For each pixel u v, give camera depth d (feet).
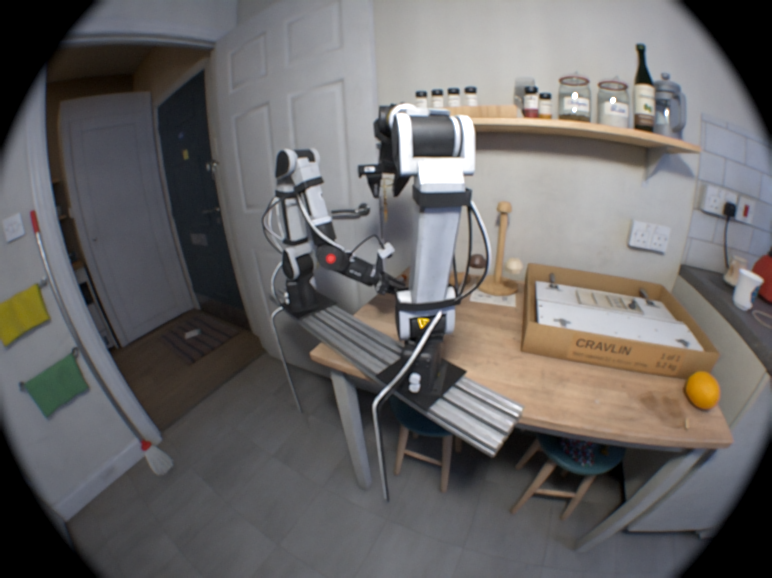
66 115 3.246
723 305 1.368
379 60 2.843
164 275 7.087
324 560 2.262
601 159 2.274
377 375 1.695
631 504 1.469
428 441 3.850
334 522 2.724
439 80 2.684
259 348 6.174
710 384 1.032
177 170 5.782
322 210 2.061
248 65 3.146
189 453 3.434
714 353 1.188
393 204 3.624
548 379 1.680
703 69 1.176
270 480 3.219
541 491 2.361
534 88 1.931
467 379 1.639
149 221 6.354
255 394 4.800
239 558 2.126
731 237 1.687
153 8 1.960
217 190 5.197
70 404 2.166
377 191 2.194
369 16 2.319
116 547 1.636
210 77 4.065
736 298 1.256
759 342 0.858
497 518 2.627
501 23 2.085
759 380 0.780
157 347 6.091
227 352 6.009
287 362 5.653
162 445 3.463
